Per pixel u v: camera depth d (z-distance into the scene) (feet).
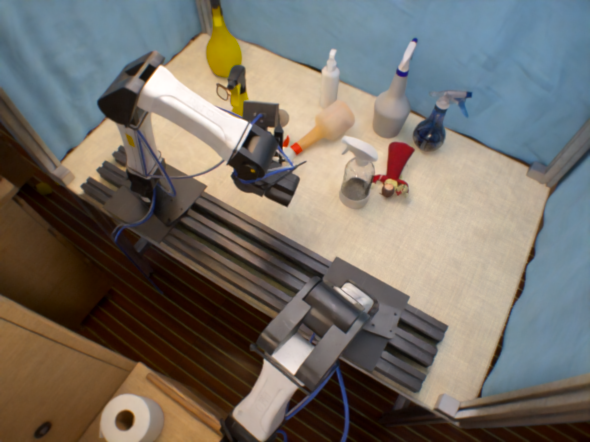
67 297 4.253
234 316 5.697
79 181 3.586
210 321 5.654
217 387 5.242
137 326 5.588
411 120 4.010
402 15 3.279
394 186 3.517
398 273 3.241
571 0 2.506
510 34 2.931
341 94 4.153
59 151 3.638
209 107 2.162
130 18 3.587
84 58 3.397
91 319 3.868
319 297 1.676
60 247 4.365
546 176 3.584
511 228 3.459
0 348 1.662
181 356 5.416
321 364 1.526
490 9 2.857
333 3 3.571
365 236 3.390
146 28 3.868
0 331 1.619
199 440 2.754
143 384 2.919
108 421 2.503
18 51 2.812
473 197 3.599
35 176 6.737
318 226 3.424
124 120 2.206
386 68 3.801
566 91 3.036
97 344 2.493
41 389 2.071
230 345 5.505
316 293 1.684
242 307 5.761
